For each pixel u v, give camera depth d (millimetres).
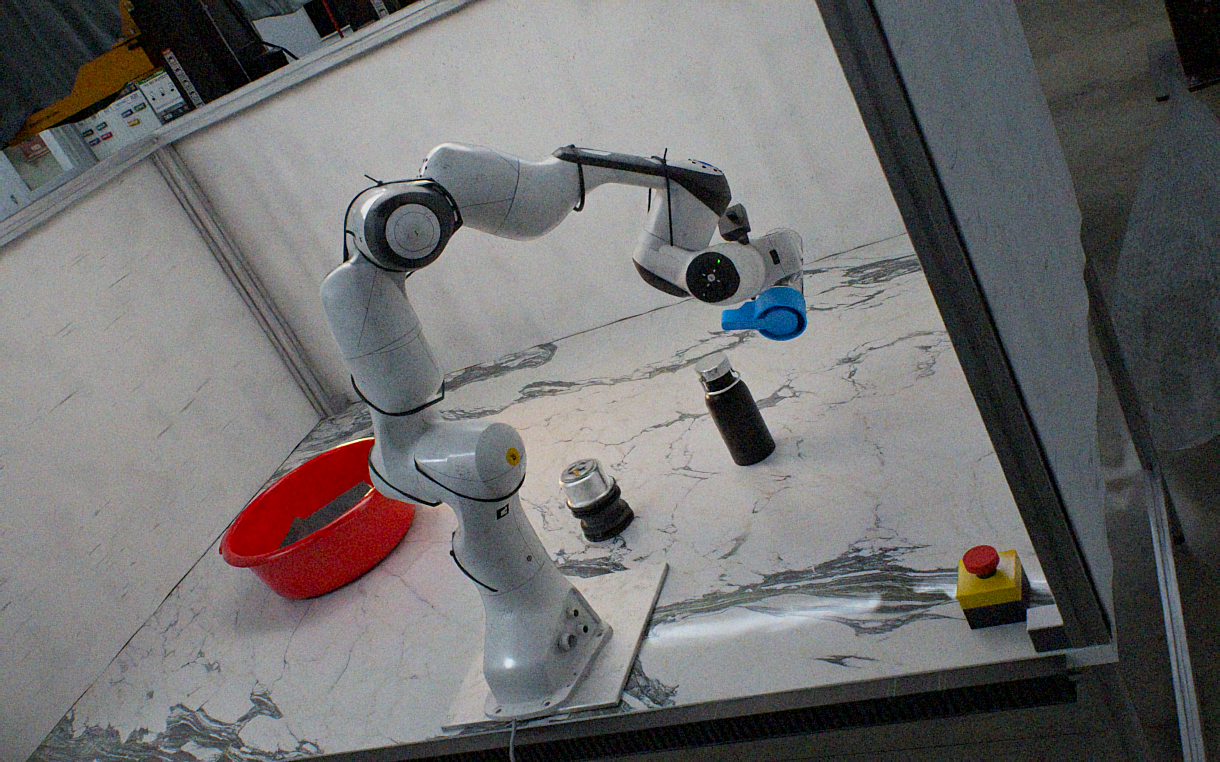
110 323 2666
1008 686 1339
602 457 2243
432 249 1486
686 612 1704
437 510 2369
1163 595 2252
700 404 2250
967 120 1311
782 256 1735
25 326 2475
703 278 1625
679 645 1646
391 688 1882
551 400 2588
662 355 2527
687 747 1532
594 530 1975
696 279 1628
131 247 2773
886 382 2009
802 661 1505
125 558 2543
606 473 1977
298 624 2215
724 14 2379
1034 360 1288
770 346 2330
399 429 1601
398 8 5738
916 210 1113
